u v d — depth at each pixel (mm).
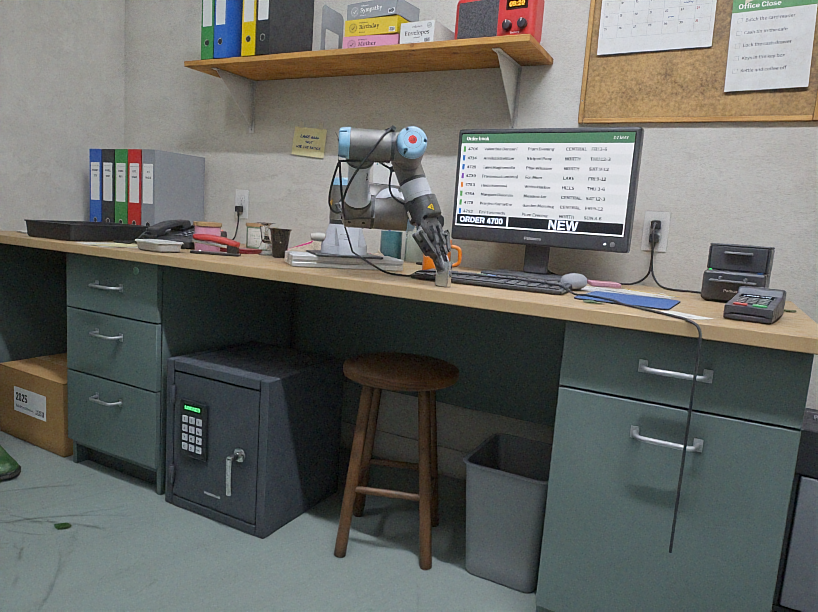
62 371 2165
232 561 1524
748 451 1070
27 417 2148
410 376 1494
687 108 1677
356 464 1554
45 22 2386
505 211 1741
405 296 1316
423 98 2053
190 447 1712
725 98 1632
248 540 1626
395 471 2139
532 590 1478
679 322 1066
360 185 1336
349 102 2189
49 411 2075
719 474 1095
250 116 2388
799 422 1030
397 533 1717
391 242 2054
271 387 1582
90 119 2602
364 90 2156
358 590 1442
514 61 1823
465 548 1663
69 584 1388
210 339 1941
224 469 1678
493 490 1471
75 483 1880
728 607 1109
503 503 1464
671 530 1143
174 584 1415
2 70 2271
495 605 1422
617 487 1182
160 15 2581
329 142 2244
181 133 2588
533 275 1682
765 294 1193
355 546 1633
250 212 2451
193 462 1733
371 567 1541
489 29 1771
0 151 2300
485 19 1775
